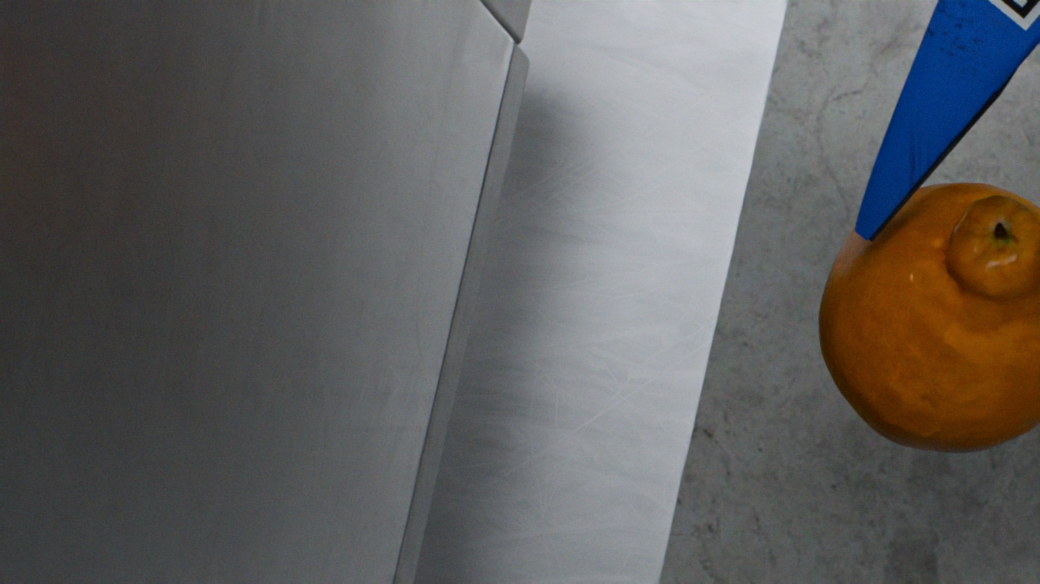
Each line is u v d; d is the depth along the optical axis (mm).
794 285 919
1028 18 657
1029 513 916
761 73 923
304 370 585
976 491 916
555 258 922
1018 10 657
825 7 922
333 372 618
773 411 917
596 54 924
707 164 923
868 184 697
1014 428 723
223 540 542
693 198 922
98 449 436
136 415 455
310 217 557
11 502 396
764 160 920
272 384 556
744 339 918
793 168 920
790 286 919
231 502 542
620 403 920
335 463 645
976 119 677
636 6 924
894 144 688
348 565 694
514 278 922
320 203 564
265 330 538
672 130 923
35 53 363
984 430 717
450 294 764
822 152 920
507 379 920
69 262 398
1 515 392
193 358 485
